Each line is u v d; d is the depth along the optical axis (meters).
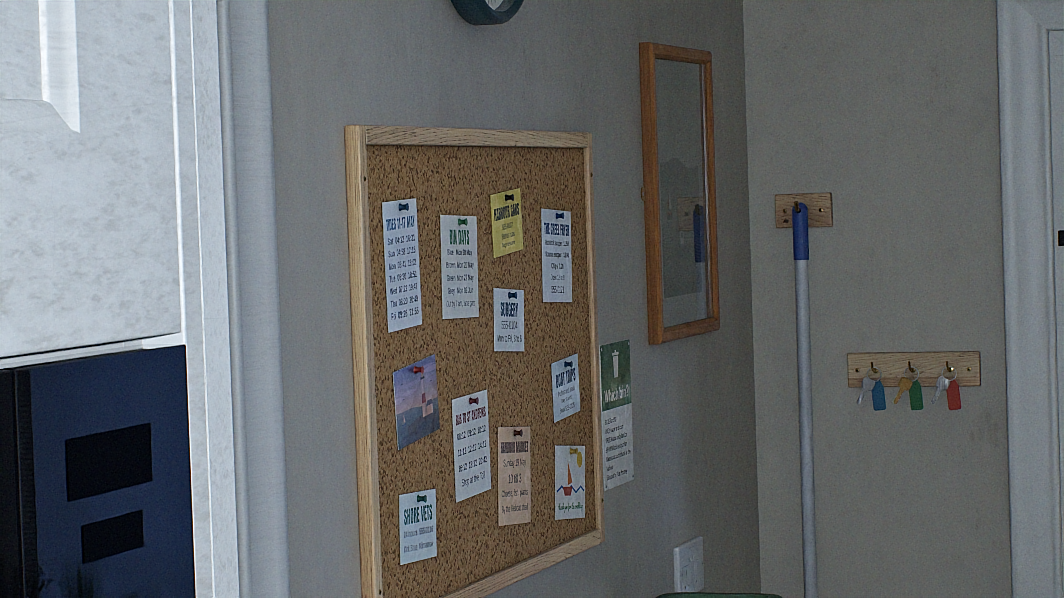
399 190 3.048
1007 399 4.509
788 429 4.657
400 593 3.026
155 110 1.099
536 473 3.492
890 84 4.569
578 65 3.739
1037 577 4.516
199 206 1.136
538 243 3.518
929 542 4.587
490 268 3.337
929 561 4.588
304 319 2.814
